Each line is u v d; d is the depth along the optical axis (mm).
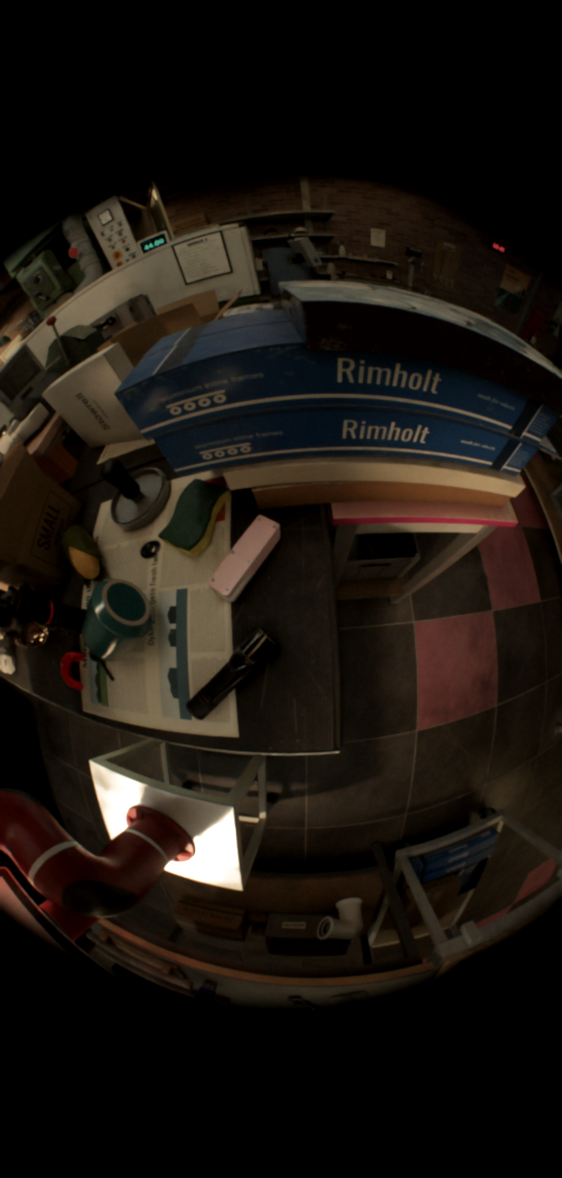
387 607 1050
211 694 268
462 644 947
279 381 169
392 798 789
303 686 286
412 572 1074
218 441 239
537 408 110
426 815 711
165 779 764
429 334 86
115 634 240
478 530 381
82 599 362
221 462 273
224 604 325
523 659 847
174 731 287
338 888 459
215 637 315
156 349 175
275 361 148
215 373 156
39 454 339
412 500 330
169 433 217
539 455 1152
